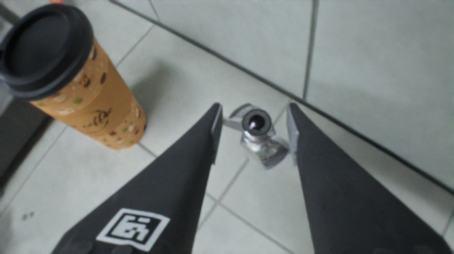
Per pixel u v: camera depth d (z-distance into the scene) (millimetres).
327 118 354
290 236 303
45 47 228
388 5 175
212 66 384
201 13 326
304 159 112
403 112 249
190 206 89
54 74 213
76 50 220
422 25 169
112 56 411
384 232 67
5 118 318
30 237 335
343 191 85
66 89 228
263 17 267
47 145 376
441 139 241
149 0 378
